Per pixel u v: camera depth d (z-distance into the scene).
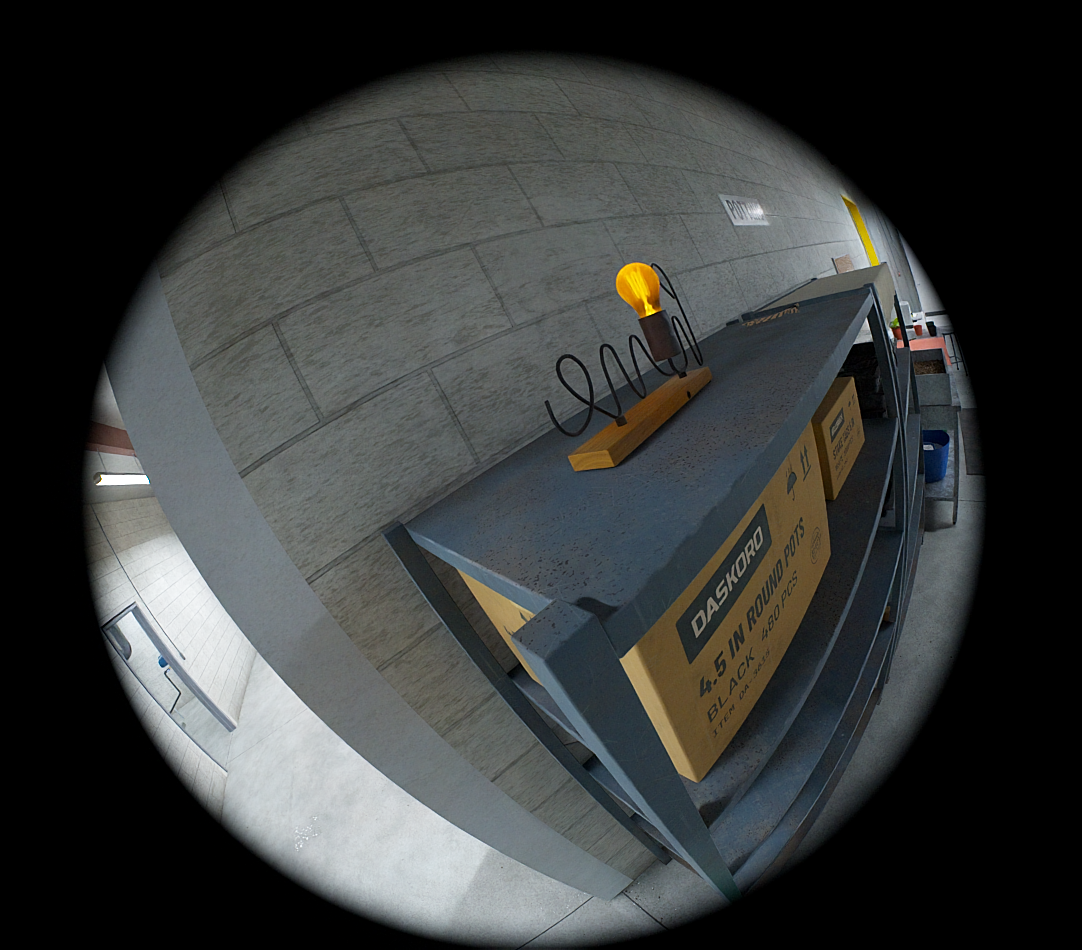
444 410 0.667
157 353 0.396
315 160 0.481
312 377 0.547
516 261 0.721
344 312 0.562
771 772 0.585
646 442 0.415
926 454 1.762
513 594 0.290
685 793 0.253
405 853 1.599
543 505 0.389
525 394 0.747
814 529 0.494
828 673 0.706
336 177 0.511
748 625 0.378
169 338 0.405
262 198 0.446
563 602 0.207
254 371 0.495
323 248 0.527
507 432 0.732
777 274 1.384
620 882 1.062
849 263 2.402
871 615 0.750
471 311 0.680
